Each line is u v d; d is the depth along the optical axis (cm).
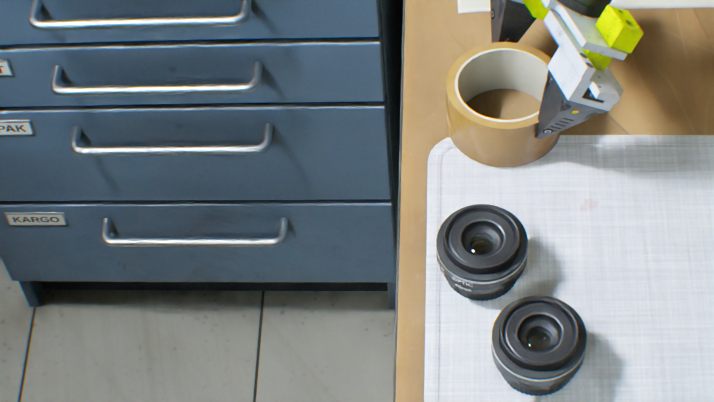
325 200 189.7
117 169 184.8
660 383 108.0
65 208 192.1
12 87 172.4
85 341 212.7
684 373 108.4
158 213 192.2
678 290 112.4
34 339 213.3
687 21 128.2
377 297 214.2
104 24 157.4
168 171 184.8
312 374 207.7
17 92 173.2
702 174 118.4
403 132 123.0
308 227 193.5
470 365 109.9
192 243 190.6
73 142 176.5
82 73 170.0
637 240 115.2
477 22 129.4
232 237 196.0
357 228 193.3
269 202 190.0
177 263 201.6
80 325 214.3
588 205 117.4
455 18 129.8
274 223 193.1
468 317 112.2
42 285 217.2
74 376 209.5
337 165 182.5
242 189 187.3
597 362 109.4
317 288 214.8
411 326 112.5
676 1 129.5
